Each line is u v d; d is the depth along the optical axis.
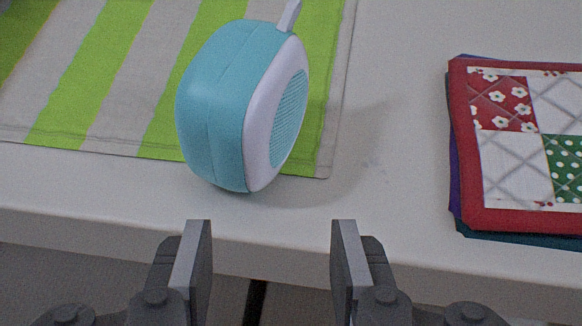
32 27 0.409
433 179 0.323
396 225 0.305
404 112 0.356
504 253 0.293
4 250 0.897
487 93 0.346
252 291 0.895
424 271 0.294
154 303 0.128
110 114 0.355
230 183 0.294
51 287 0.858
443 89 0.368
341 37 0.399
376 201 0.314
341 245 0.157
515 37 0.399
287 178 0.325
